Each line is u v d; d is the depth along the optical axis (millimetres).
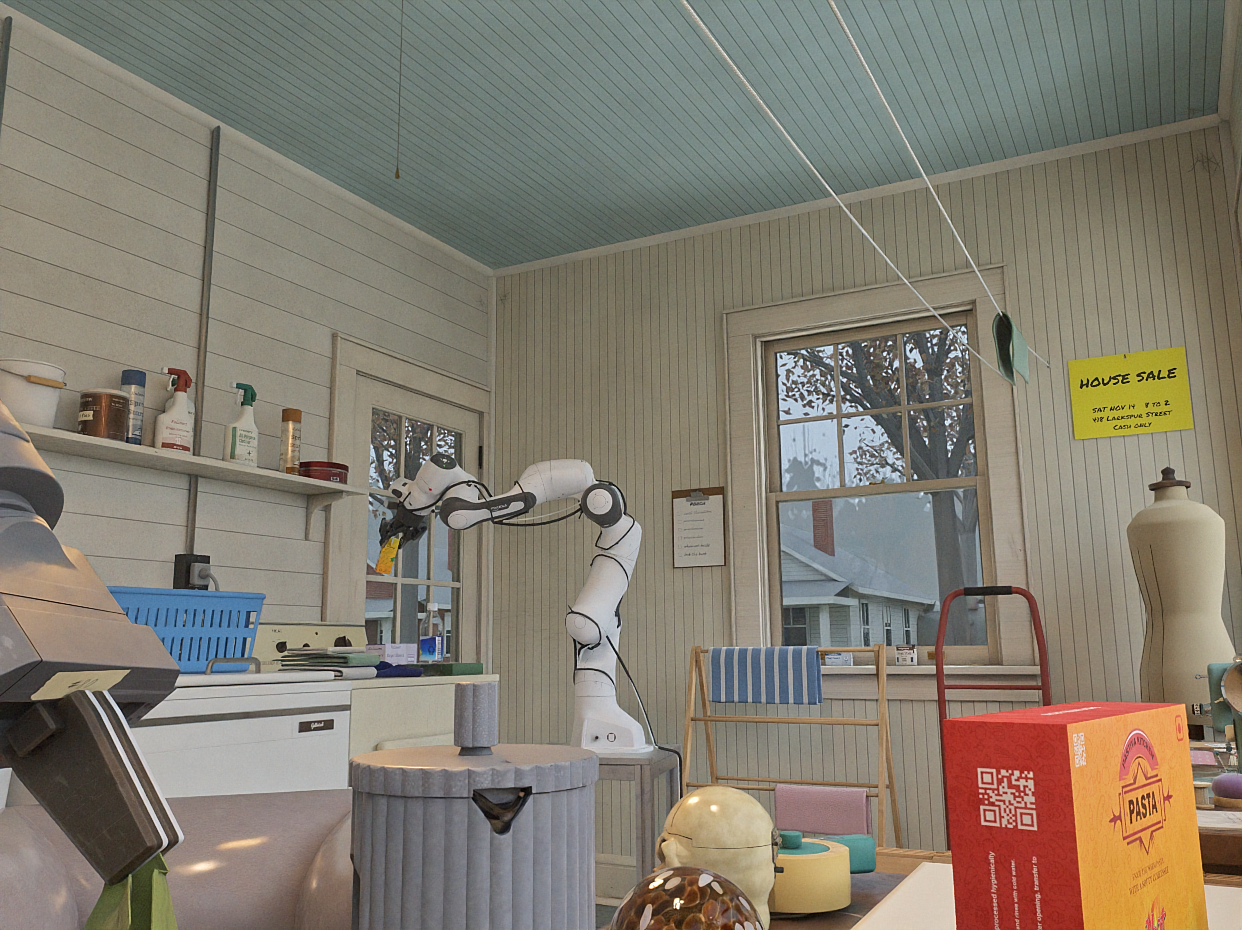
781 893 964
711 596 4108
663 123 3512
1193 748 2489
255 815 1905
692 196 4081
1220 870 1280
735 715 3986
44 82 2949
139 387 3004
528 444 4636
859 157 3770
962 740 517
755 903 865
